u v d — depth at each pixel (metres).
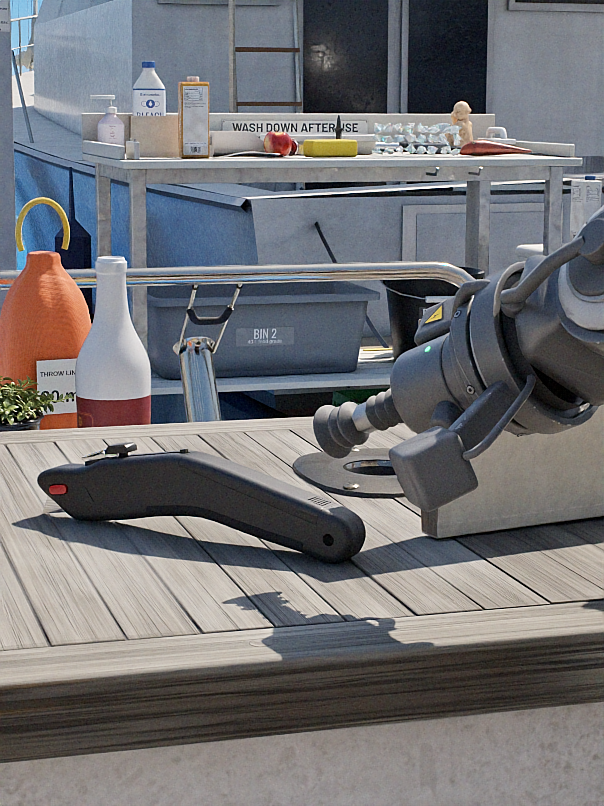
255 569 0.790
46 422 2.048
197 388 2.521
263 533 0.814
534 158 4.548
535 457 0.858
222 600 0.740
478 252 5.120
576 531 0.863
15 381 2.044
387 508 0.909
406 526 0.871
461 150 4.673
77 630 0.698
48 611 0.723
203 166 4.297
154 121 4.462
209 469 0.825
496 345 0.665
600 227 0.625
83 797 0.667
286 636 0.691
